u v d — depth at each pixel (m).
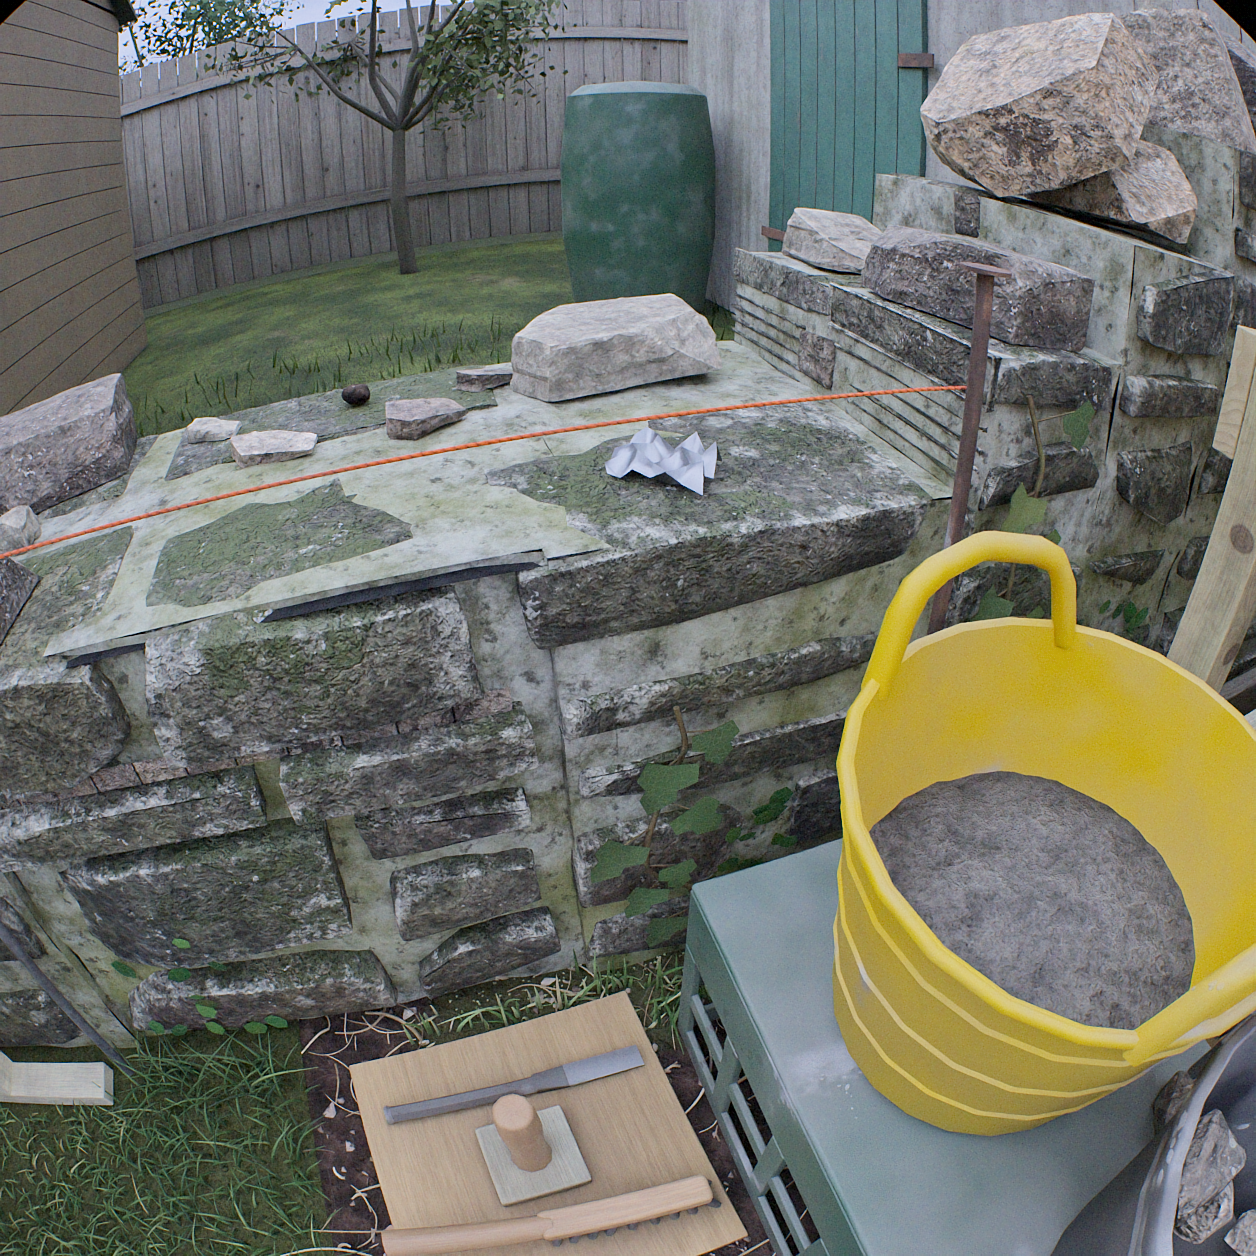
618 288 2.554
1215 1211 0.229
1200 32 0.469
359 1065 0.643
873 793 0.440
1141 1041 0.221
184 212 3.655
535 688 0.559
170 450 0.688
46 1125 0.530
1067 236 0.547
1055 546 0.406
